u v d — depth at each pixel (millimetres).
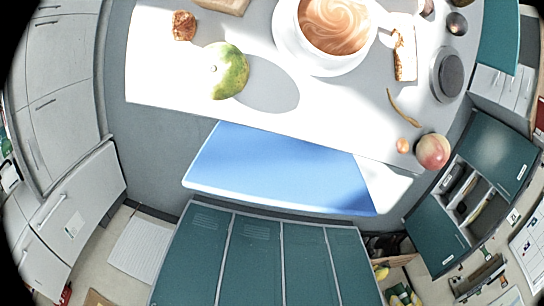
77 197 555
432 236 1176
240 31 192
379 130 283
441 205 1201
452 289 832
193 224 1041
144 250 1006
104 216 928
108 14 435
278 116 265
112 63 667
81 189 602
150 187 1276
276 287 848
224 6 139
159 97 230
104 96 779
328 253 1169
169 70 209
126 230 1049
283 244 1157
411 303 1025
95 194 762
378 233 1691
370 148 303
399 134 289
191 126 1002
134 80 205
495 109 625
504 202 626
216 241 1001
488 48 182
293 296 817
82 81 477
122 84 771
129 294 649
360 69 226
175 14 137
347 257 1166
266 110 259
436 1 137
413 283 1386
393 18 167
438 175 1344
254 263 955
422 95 244
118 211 1182
